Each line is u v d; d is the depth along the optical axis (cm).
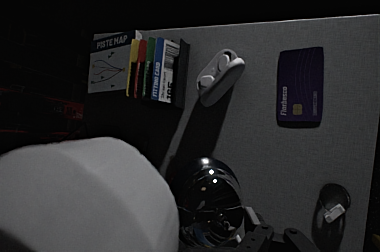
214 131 32.4
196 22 130.6
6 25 241.1
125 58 39.2
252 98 30.2
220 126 32.1
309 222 26.1
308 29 27.6
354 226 24.1
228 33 32.5
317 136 26.3
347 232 24.3
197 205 18.4
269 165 28.6
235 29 32.1
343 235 24.5
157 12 144.8
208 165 22.1
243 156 30.2
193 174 20.6
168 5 141.0
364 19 25.0
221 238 18.6
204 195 18.6
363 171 24.1
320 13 100.7
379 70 24.1
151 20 146.7
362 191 24.0
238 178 30.3
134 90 33.2
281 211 27.5
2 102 75.4
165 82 33.0
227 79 27.2
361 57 24.9
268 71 29.5
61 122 183.5
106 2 168.6
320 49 26.7
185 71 34.8
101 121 43.5
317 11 101.4
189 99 34.8
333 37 26.3
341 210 23.9
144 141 36.7
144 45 33.9
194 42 35.1
